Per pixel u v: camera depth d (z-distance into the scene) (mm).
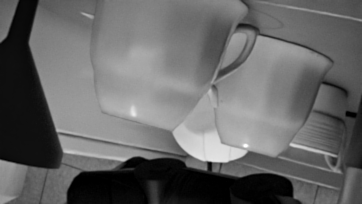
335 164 670
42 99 425
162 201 191
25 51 425
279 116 448
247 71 447
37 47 614
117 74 344
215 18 345
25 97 410
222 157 758
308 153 682
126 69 341
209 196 183
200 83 353
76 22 659
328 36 383
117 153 785
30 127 403
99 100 361
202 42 343
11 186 873
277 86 444
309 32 387
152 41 335
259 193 176
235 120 455
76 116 695
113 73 346
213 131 738
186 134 751
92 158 1067
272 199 171
